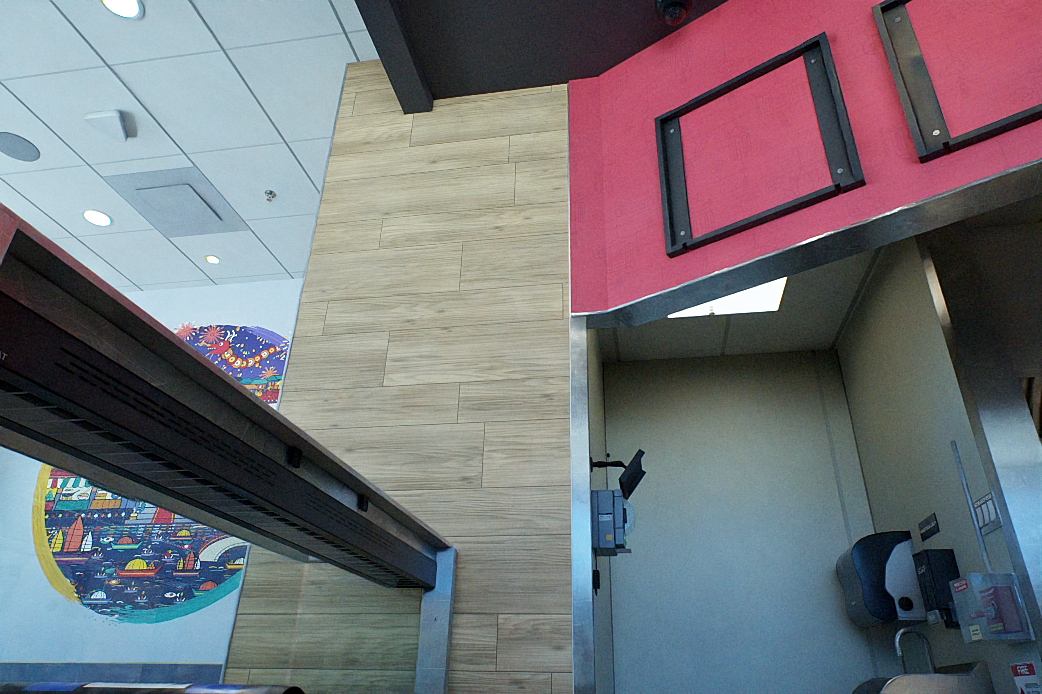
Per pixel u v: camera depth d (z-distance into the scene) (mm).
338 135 3082
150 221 4440
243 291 5042
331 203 2898
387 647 2032
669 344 3964
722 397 3955
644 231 2440
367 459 2324
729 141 2354
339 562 1620
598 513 2690
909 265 2845
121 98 3532
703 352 4045
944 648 2746
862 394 3558
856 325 3585
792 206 2064
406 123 3042
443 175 2862
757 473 3723
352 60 3289
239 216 4375
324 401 2458
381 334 2548
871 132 2029
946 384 2570
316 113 3592
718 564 3546
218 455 1029
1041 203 2807
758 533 3582
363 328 2575
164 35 3190
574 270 2514
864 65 2132
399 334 2535
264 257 4780
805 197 2045
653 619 3479
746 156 2284
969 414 2398
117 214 4386
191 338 4923
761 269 2146
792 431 3796
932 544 2794
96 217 4414
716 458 3799
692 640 3405
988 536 2327
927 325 2705
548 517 2127
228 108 3575
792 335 3838
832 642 3299
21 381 703
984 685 2366
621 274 2431
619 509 2683
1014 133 1773
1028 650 2125
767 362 4006
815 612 3369
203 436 969
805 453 3729
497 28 2748
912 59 2027
